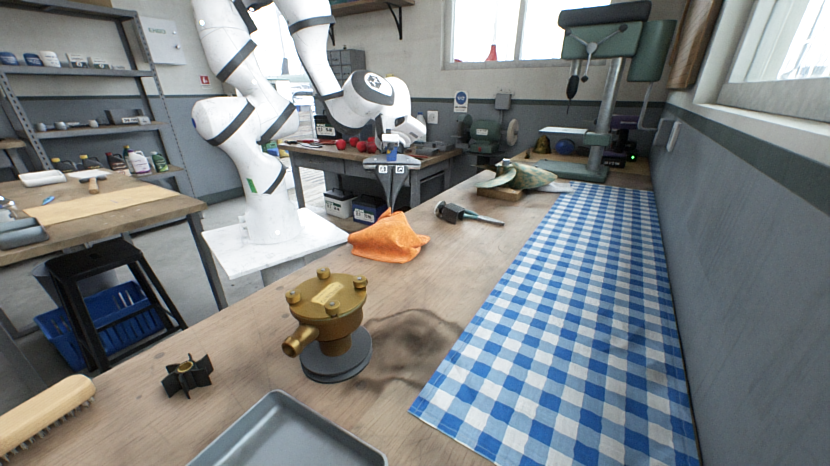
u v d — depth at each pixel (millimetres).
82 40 2555
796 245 258
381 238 657
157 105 3053
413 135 747
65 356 1447
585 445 322
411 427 340
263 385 388
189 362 384
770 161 339
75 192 1437
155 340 1429
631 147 1578
